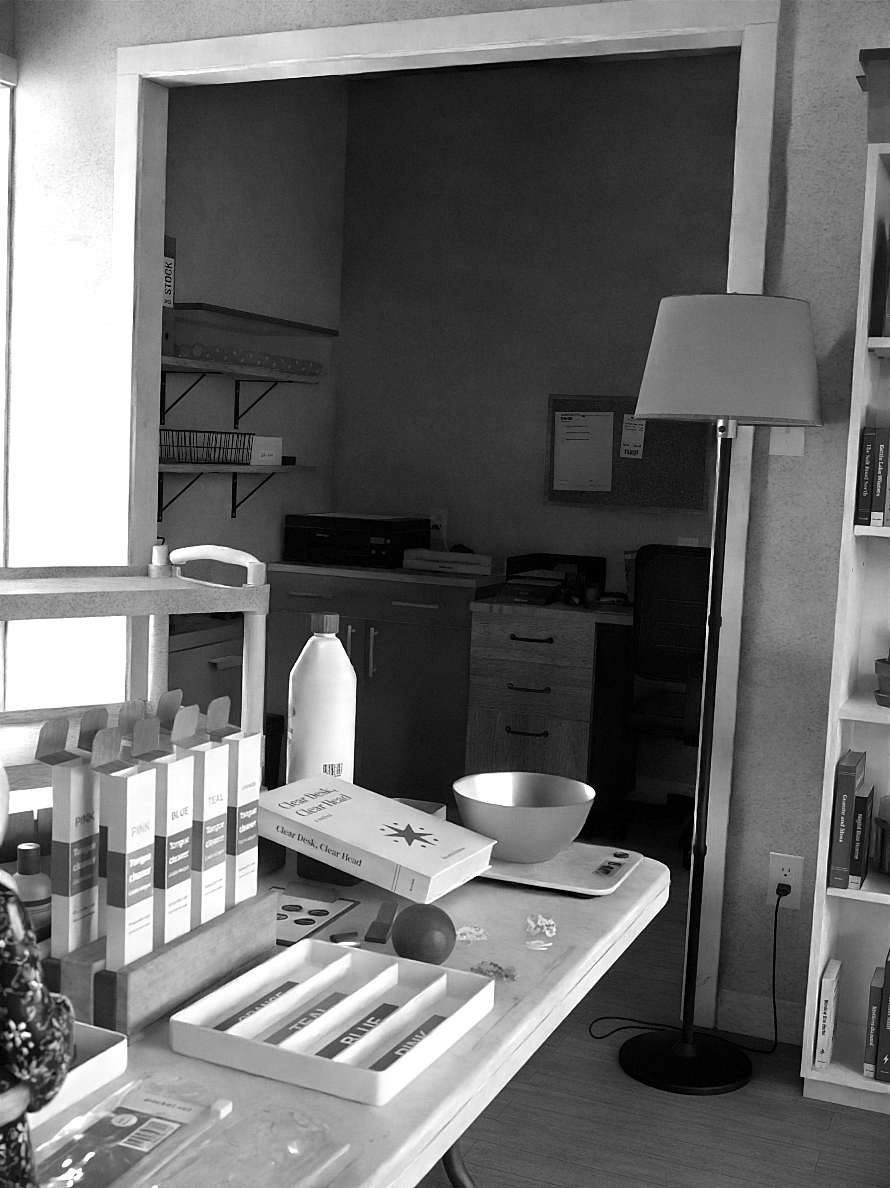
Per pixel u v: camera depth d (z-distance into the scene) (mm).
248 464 4315
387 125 5125
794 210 2785
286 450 4978
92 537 3539
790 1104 2631
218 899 1224
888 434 2471
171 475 4331
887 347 2464
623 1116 2557
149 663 3395
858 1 2703
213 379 4505
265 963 1203
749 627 2888
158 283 3495
